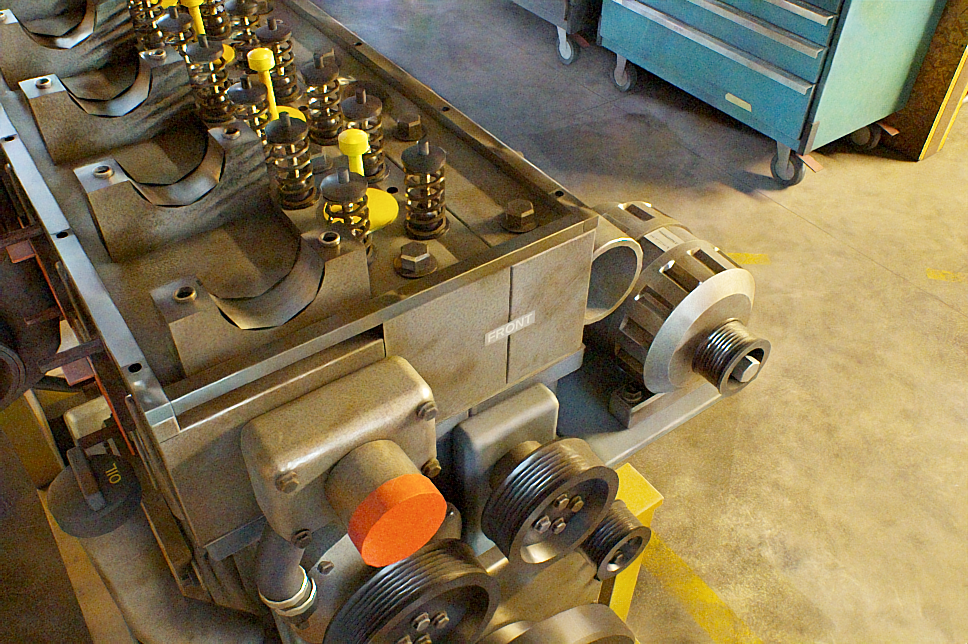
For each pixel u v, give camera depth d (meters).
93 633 1.481
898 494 1.814
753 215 2.580
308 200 0.669
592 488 0.726
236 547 0.616
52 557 1.679
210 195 0.653
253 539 0.623
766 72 2.472
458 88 3.176
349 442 0.536
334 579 0.656
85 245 0.653
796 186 2.702
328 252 0.545
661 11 2.763
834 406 2.000
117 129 0.751
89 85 0.848
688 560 1.688
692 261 0.759
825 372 2.084
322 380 0.567
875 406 2.002
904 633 1.581
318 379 0.564
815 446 1.909
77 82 0.852
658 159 2.817
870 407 1.999
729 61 2.604
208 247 0.653
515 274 0.626
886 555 1.702
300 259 0.567
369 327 0.564
